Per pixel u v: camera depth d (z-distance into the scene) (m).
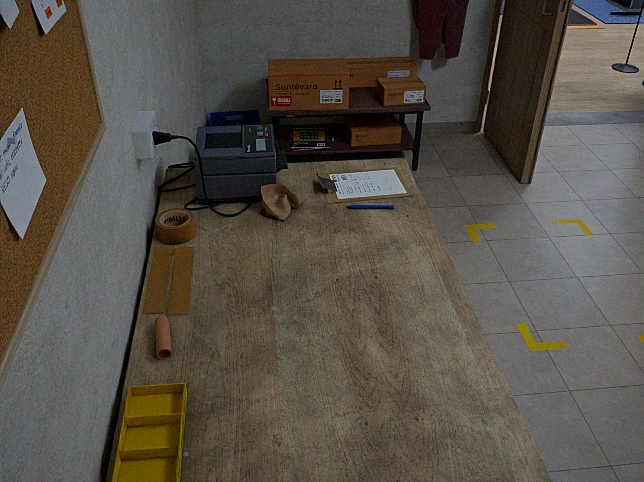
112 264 1.294
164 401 1.229
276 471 1.107
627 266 2.992
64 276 0.979
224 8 3.568
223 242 1.677
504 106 3.785
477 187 3.592
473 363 1.324
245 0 3.554
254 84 3.846
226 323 1.419
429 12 3.580
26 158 0.809
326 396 1.248
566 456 2.119
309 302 1.481
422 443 1.158
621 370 2.443
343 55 3.799
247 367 1.310
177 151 2.434
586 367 2.455
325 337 1.385
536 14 3.295
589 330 2.627
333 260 1.616
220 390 1.258
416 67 3.676
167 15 2.346
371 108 3.454
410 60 3.747
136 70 1.671
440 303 1.481
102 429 1.147
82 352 1.051
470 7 3.709
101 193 1.235
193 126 3.097
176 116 2.459
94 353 1.123
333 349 1.355
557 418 2.251
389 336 1.389
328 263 1.605
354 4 3.630
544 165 3.816
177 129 2.469
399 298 1.495
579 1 6.979
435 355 1.342
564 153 3.949
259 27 3.650
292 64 3.439
